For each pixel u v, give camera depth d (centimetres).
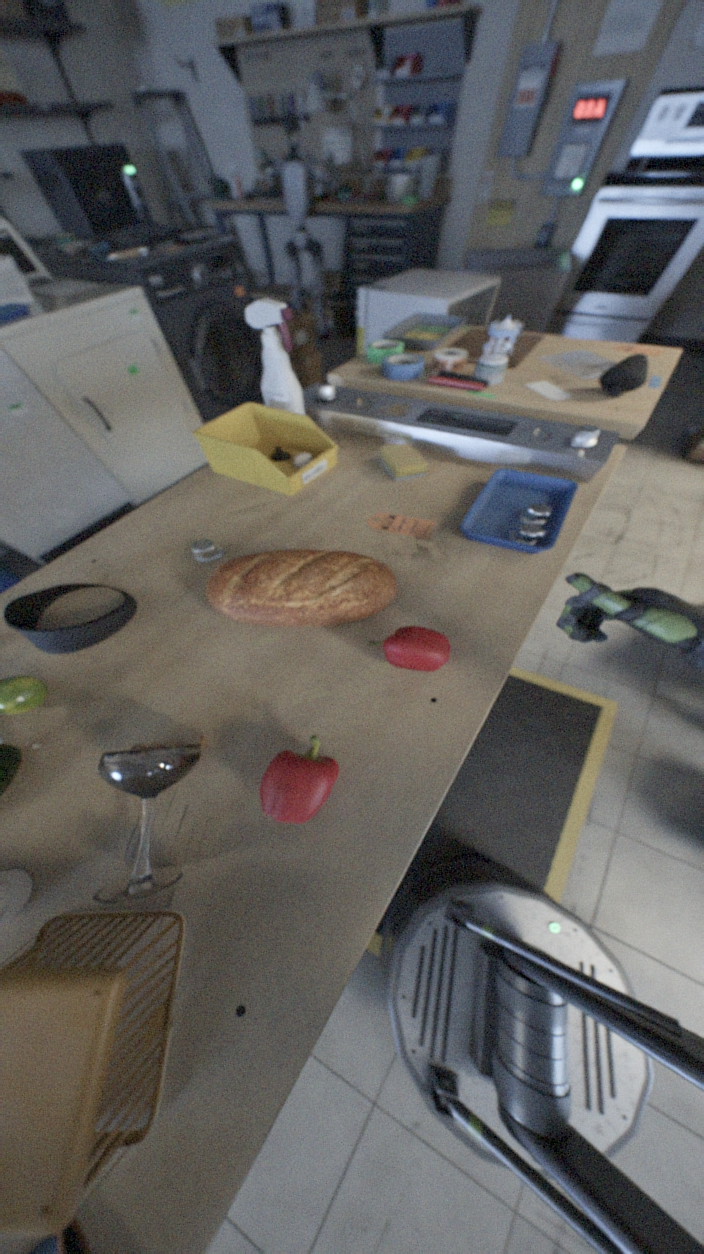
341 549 58.6
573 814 105.0
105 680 46.3
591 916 92.0
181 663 47.4
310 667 46.3
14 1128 20.9
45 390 134.7
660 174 187.6
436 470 70.4
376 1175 70.8
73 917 32.0
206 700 44.2
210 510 65.8
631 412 73.3
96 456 163.8
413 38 218.0
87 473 162.8
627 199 196.6
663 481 193.9
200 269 150.9
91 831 36.4
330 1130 74.1
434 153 253.2
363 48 228.1
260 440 77.8
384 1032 81.7
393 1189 69.8
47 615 52.9
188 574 56.7
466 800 108.1
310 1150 72.8
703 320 270.4
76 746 41.5
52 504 158.0
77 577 57.2
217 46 242.9
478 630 48.6
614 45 194.3
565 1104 53.9
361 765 39.1
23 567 173.6
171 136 307.5
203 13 243.6
